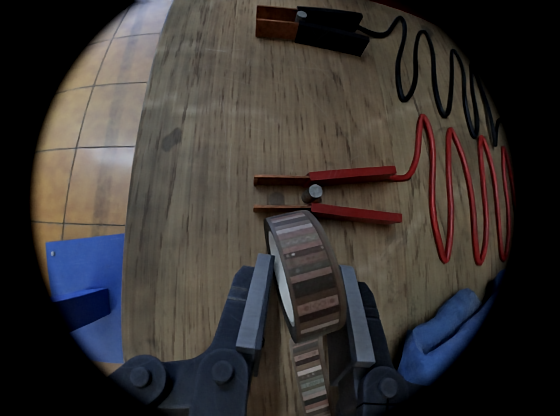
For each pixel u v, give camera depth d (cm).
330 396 8.8
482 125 13.2
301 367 8.9
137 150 10.1
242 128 10.9
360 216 9.3
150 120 10.4
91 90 87.8
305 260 5.7
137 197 9.6
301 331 5.6
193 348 8.6
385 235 10.6
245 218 10.0
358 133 11.6
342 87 12.2
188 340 8.7
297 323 5.5
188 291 9.1
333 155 11.2
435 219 10.8
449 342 7.3
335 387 8.9
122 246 76.0
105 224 78.1
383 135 11.8
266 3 13.0
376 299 10.0
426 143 12.1
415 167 11.3
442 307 9.4
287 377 8.8
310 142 11.2
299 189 10.6
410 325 9.9
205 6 12.4
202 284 9.2
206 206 9.9
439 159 12.0
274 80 11.7
